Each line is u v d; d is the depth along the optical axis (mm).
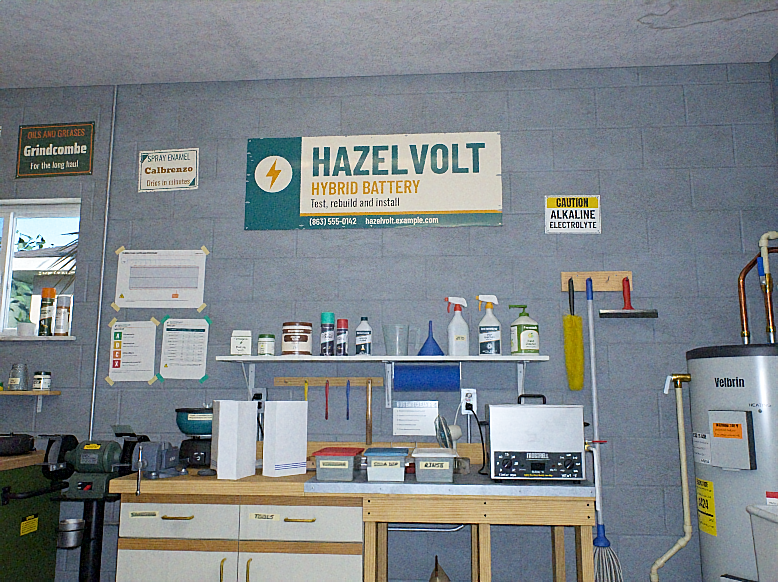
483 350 2747
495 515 2143
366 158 3037
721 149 2917
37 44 2838
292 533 2222
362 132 3065
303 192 3036
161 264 3040
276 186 3051
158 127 3152
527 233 2928
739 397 2255
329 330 2809
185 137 3133
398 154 3028
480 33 2739
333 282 2964
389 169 3020
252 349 2864
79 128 3181
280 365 2923
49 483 2795
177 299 3007
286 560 2210
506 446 2209
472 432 2813
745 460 2183
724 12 2582
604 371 2807
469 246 2941
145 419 2933
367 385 2824
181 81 3174
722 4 2529
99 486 2490
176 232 3061
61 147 3172
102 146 3160
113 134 3149
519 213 2947
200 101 3157
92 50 2887
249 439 2376
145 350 2981
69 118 3197
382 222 2983
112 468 2449
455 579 2723
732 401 2271
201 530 2248
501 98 3037
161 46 2851
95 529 2508
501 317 2878
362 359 2662
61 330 3047
